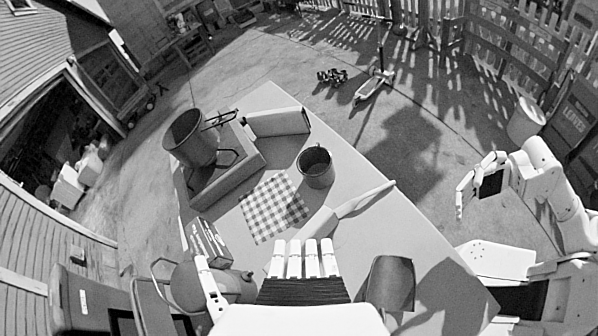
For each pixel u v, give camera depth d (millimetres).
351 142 1469
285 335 52
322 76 1833
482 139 1164
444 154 1213
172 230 1478
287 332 54
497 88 1349
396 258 386
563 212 153
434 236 390
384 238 427
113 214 1887
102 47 2663
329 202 510
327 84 1897
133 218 1710
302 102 1839
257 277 450
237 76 2524
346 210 476
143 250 1447
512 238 750
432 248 378
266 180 593
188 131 583
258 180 601
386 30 2349
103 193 2279
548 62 623
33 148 2283
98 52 2484
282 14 3976
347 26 2652
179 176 716
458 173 1113
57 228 775
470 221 936
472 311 258
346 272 410
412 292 320
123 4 2682
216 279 387
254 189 587
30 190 2204
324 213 393
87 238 1156
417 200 1122
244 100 848
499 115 1203
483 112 1272
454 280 319
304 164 541
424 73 1681
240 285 378
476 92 1398
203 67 3260
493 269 492
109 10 2469
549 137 851
